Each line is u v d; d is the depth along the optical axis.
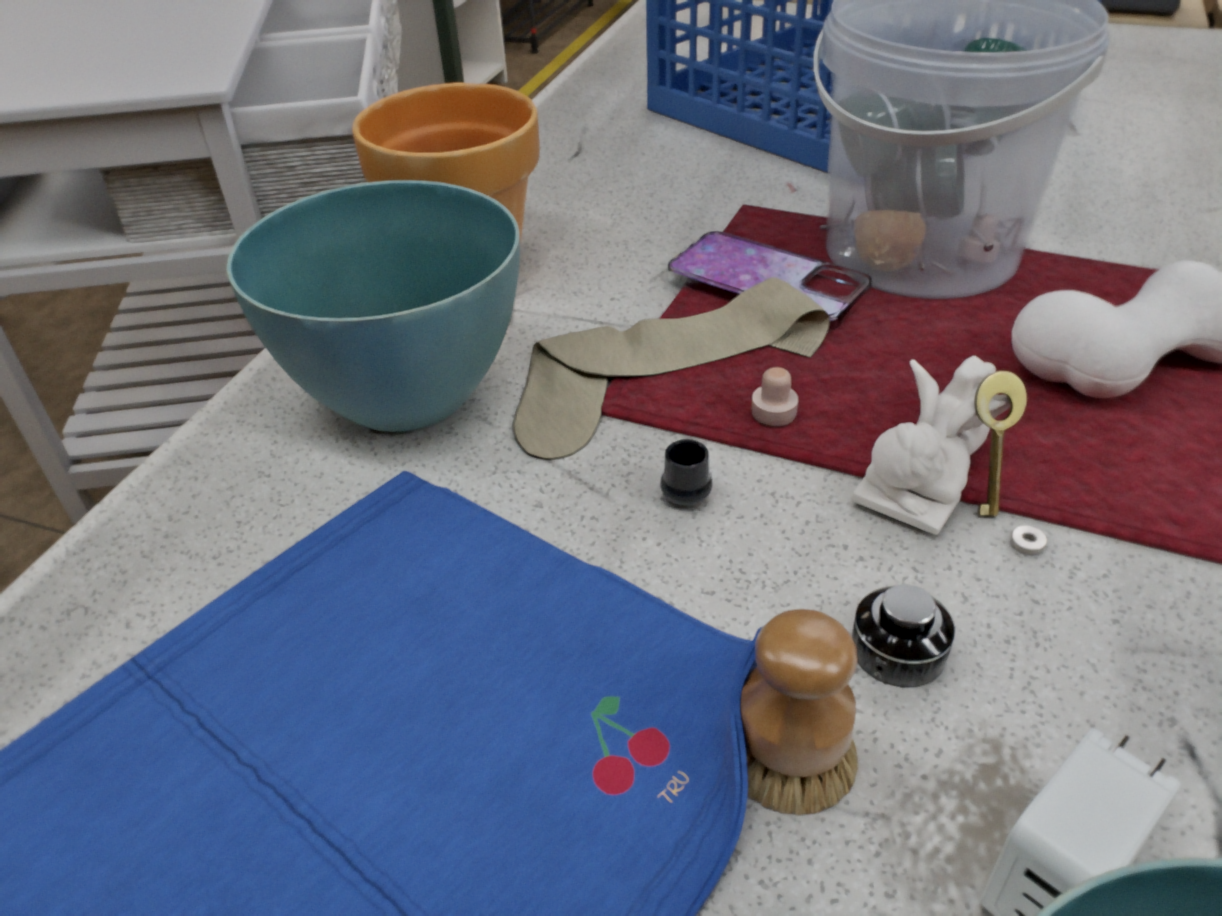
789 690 0.406
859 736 0.478
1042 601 0.536
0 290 1.485
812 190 0.920
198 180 1.463
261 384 0.720
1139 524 0.572
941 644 0.487
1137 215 0.858
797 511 0.597
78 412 1.848
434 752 0.474
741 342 0.722
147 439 1.763
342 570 0.569
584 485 0.623
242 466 0.650
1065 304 0.642
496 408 0.687
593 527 0.594
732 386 0.688
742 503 0.604
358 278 0.713
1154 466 0.609
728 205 0.904
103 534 0.607
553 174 0.969
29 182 1.695
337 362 0.576
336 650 0.524
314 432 0.675
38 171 1.379
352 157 1.471
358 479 0.636
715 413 0.666
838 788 0.450
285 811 0.451
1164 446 0.622
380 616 0.541
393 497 0.614
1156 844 0.431
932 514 0.575
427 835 0.439
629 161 0.984
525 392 0.695
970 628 0.525
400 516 0.601
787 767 0.434
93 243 1.515
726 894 0.422
